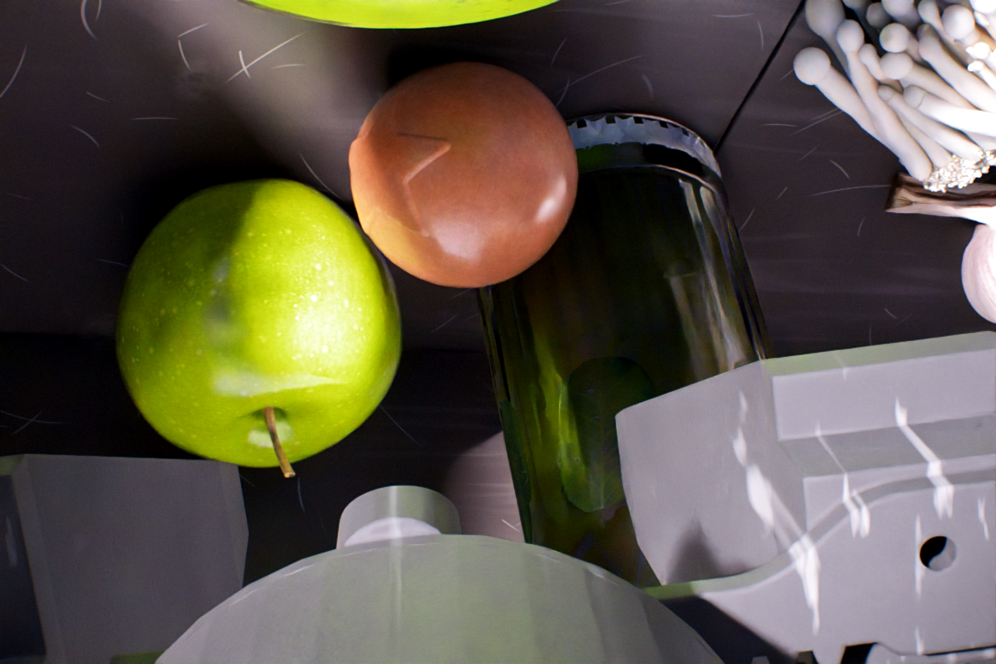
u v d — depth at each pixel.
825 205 0.548
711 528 0.187
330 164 0.494
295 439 0.477
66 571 0.168
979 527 0.145
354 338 0.458
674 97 0.494
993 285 0.526
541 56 0.471
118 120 0.465
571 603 0.125
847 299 0.595
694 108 0.499
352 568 0.129
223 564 0.217
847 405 0.156
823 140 0.521
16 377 0.526
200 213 0.463
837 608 0.146
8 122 0.459
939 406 0.157
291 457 0.482
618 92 0.488
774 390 0.156
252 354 0.445
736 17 0.471
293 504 0.528
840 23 0.449
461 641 0.114
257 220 0.458
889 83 0.463
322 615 0.121
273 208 0.462
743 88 0.495
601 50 0.473
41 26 0.433
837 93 0.465
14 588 0.157
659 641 0.126
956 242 0.577
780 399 0.156
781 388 0.156
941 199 0.538
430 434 0.558
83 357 0.537
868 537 0.145
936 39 0.437
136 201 0.493
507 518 0.548
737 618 0.146
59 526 0.167
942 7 0.446
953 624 0.147
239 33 0.446
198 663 0.124
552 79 0.479
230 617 0.130
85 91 0.454
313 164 0.492
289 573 0.132
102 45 0.441
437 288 0.551
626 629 0.125
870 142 0.525
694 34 0.473
